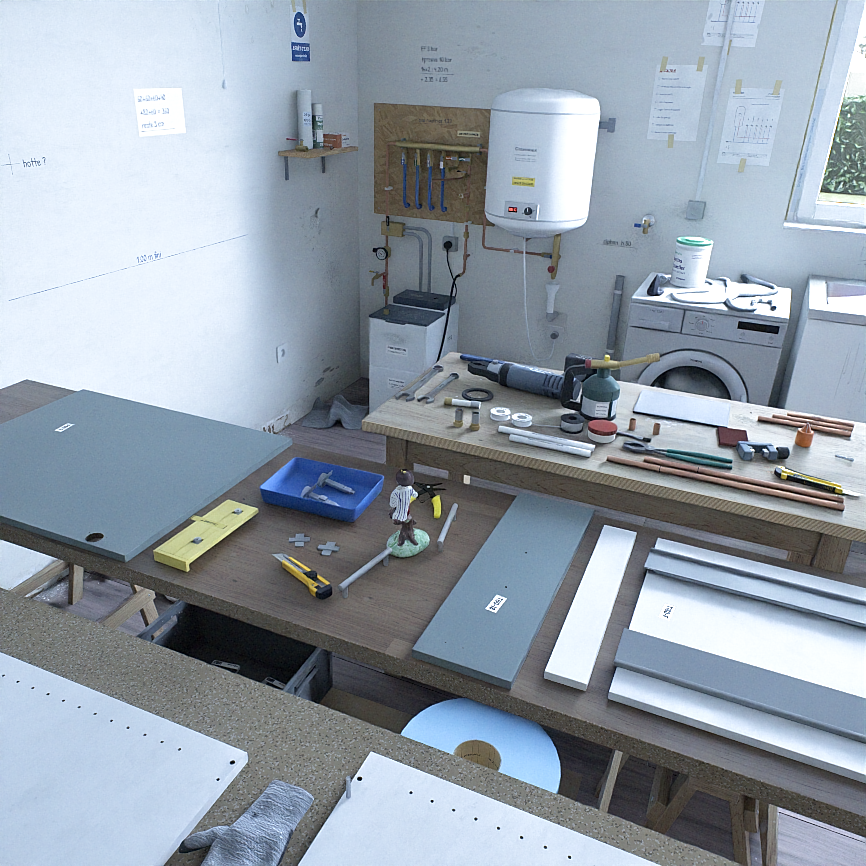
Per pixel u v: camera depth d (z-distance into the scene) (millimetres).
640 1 3288
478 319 4151
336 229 4015
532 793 1102
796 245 3403
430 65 3741
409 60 3772
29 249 2378
